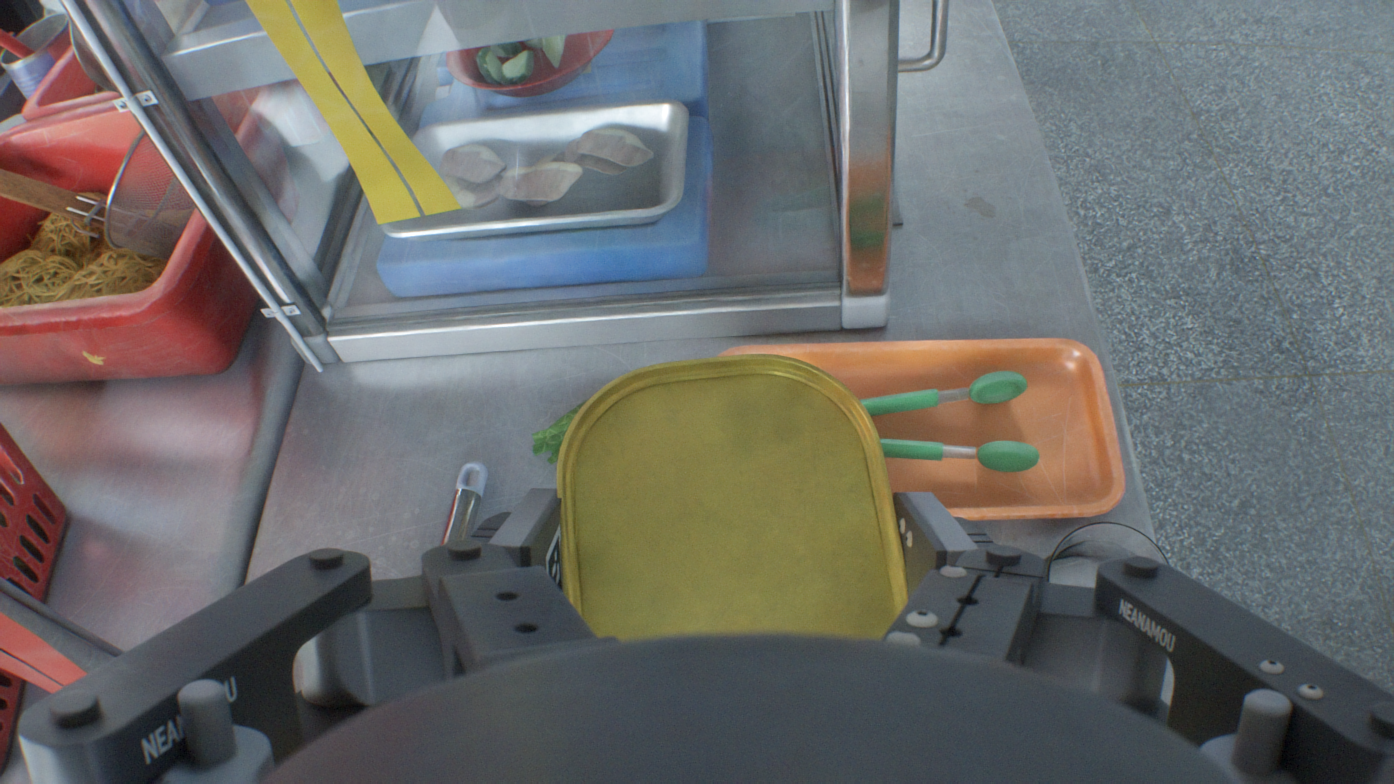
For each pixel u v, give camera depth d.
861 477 0.163
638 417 0.169
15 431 0.696
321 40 0.203
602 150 0.656
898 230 0.688
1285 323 1.388
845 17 0.429
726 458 0.165
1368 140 1.606
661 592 0.154
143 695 0.078
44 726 0.070
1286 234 1.492
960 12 0.840
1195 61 1.785
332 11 0.197
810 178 0.701
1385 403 1.278
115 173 0.781
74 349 0.651
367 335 0.654
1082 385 0.586
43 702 0.074
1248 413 1.307
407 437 0.637
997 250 0.666
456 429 0.635
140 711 0.075
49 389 0.718
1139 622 0.107
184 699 0.079
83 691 0.075
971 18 0.833
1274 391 1.321
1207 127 1.665
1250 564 1.175
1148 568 0.114
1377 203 1.510
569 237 0.644
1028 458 0.541
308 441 0.646
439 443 0.631
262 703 0.094
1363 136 1.614
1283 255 1.467
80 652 0.394
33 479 0.585
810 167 0.708
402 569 0.579
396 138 0.233
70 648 0.387
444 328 0.647
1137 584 0.112
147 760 0.074
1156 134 1.667
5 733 0.520
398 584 0.126
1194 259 1.485
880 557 0.157
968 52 0.803
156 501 0.634
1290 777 0.076
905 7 0.853
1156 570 0.114
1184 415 1.321
